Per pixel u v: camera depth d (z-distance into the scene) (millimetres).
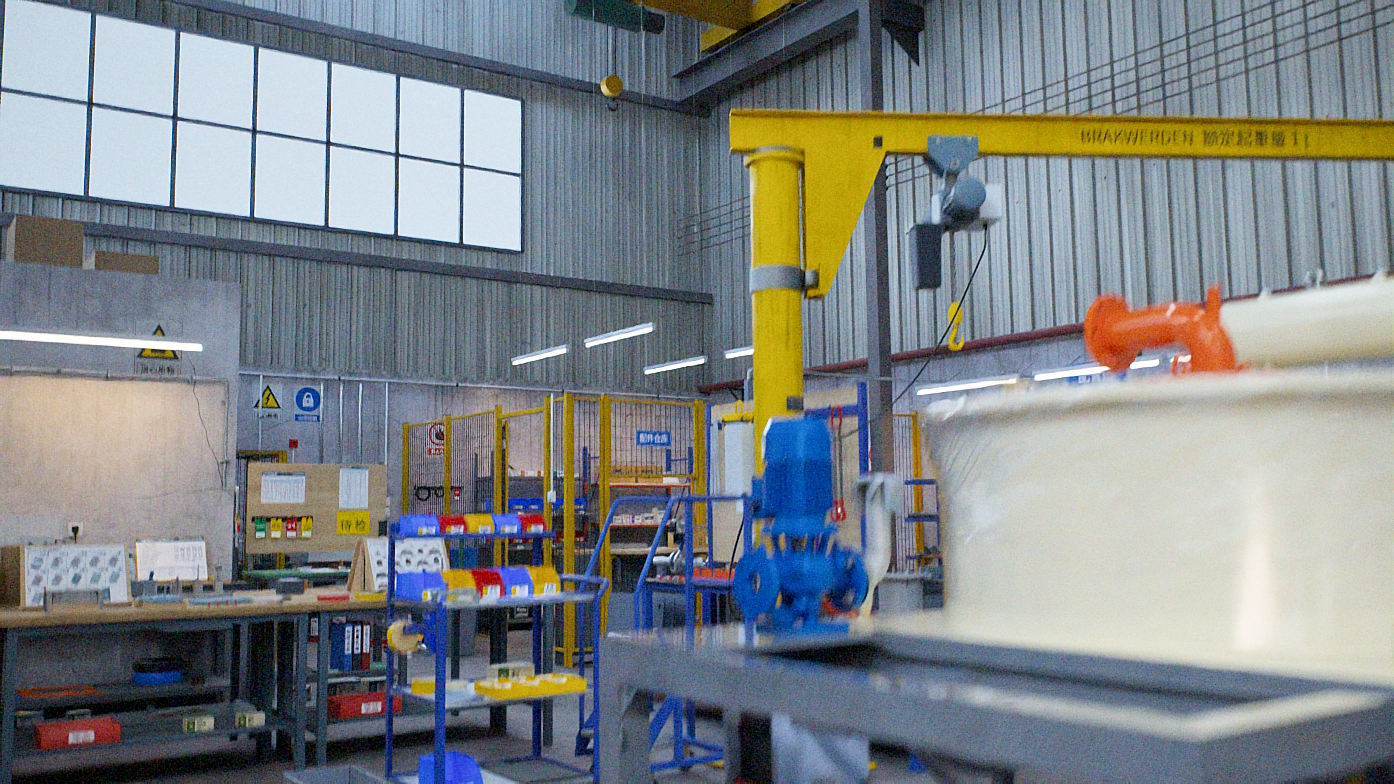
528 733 6682
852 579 3105
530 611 13038
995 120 6152
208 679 7747
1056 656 2531
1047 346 10775
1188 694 2272
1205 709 2242
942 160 6043
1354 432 2398
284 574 7803
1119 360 3365
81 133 11286
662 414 14617
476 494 13108
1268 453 2421
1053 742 1815
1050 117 6148
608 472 9942
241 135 12123
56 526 7382
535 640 5353
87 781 5570
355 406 12473
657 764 5049
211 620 5432
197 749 6324
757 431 5848
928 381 11597
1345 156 6239
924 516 11268
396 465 12663
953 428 3018
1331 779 2855
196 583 6228
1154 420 2517
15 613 5243
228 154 12032
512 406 13489
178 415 8094
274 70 12374
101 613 5185
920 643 2848
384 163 12955
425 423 12251
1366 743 1856
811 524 3019
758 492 3148
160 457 8006
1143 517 2514
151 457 7974
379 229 12853
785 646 2761
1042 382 10801
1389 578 2367
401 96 13138
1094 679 2445
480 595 4958
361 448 12381
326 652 5709
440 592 4679
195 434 8144
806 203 5965
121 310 7955
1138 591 2508
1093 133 6184
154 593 6106
